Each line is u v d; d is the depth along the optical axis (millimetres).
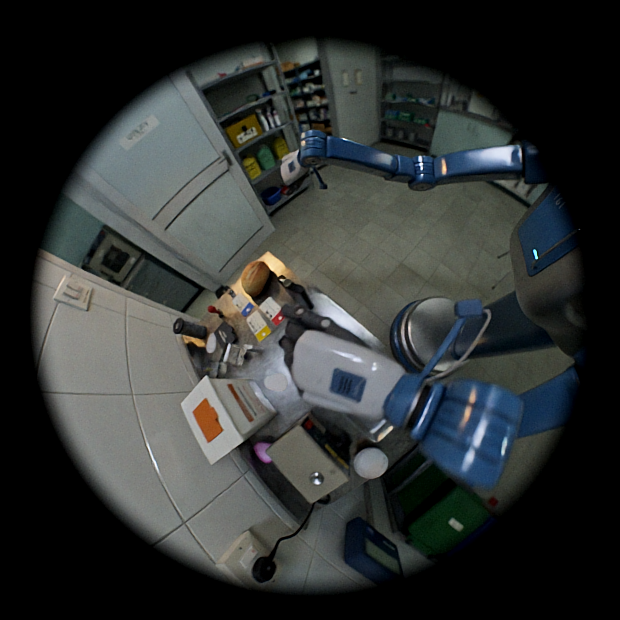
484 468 53
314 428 329
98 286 286
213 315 598
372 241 1475
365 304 1292
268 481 319
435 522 305
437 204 1442
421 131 1718
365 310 1276
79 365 151
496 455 53
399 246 1385
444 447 81
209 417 262
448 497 347
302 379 196
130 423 188
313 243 1643
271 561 113
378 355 166
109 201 527
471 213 1291
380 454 308
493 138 812
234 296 599
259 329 520
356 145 318
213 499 198
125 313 351
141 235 841
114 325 289
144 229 840
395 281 1288
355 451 338
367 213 1617
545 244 140
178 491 163
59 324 137
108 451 117
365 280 1360
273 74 812
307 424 312
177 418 297
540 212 141
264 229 1742
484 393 80
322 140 294
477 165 240
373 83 1209
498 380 799
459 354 696
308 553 179
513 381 744
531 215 169
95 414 135
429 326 856
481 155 217
